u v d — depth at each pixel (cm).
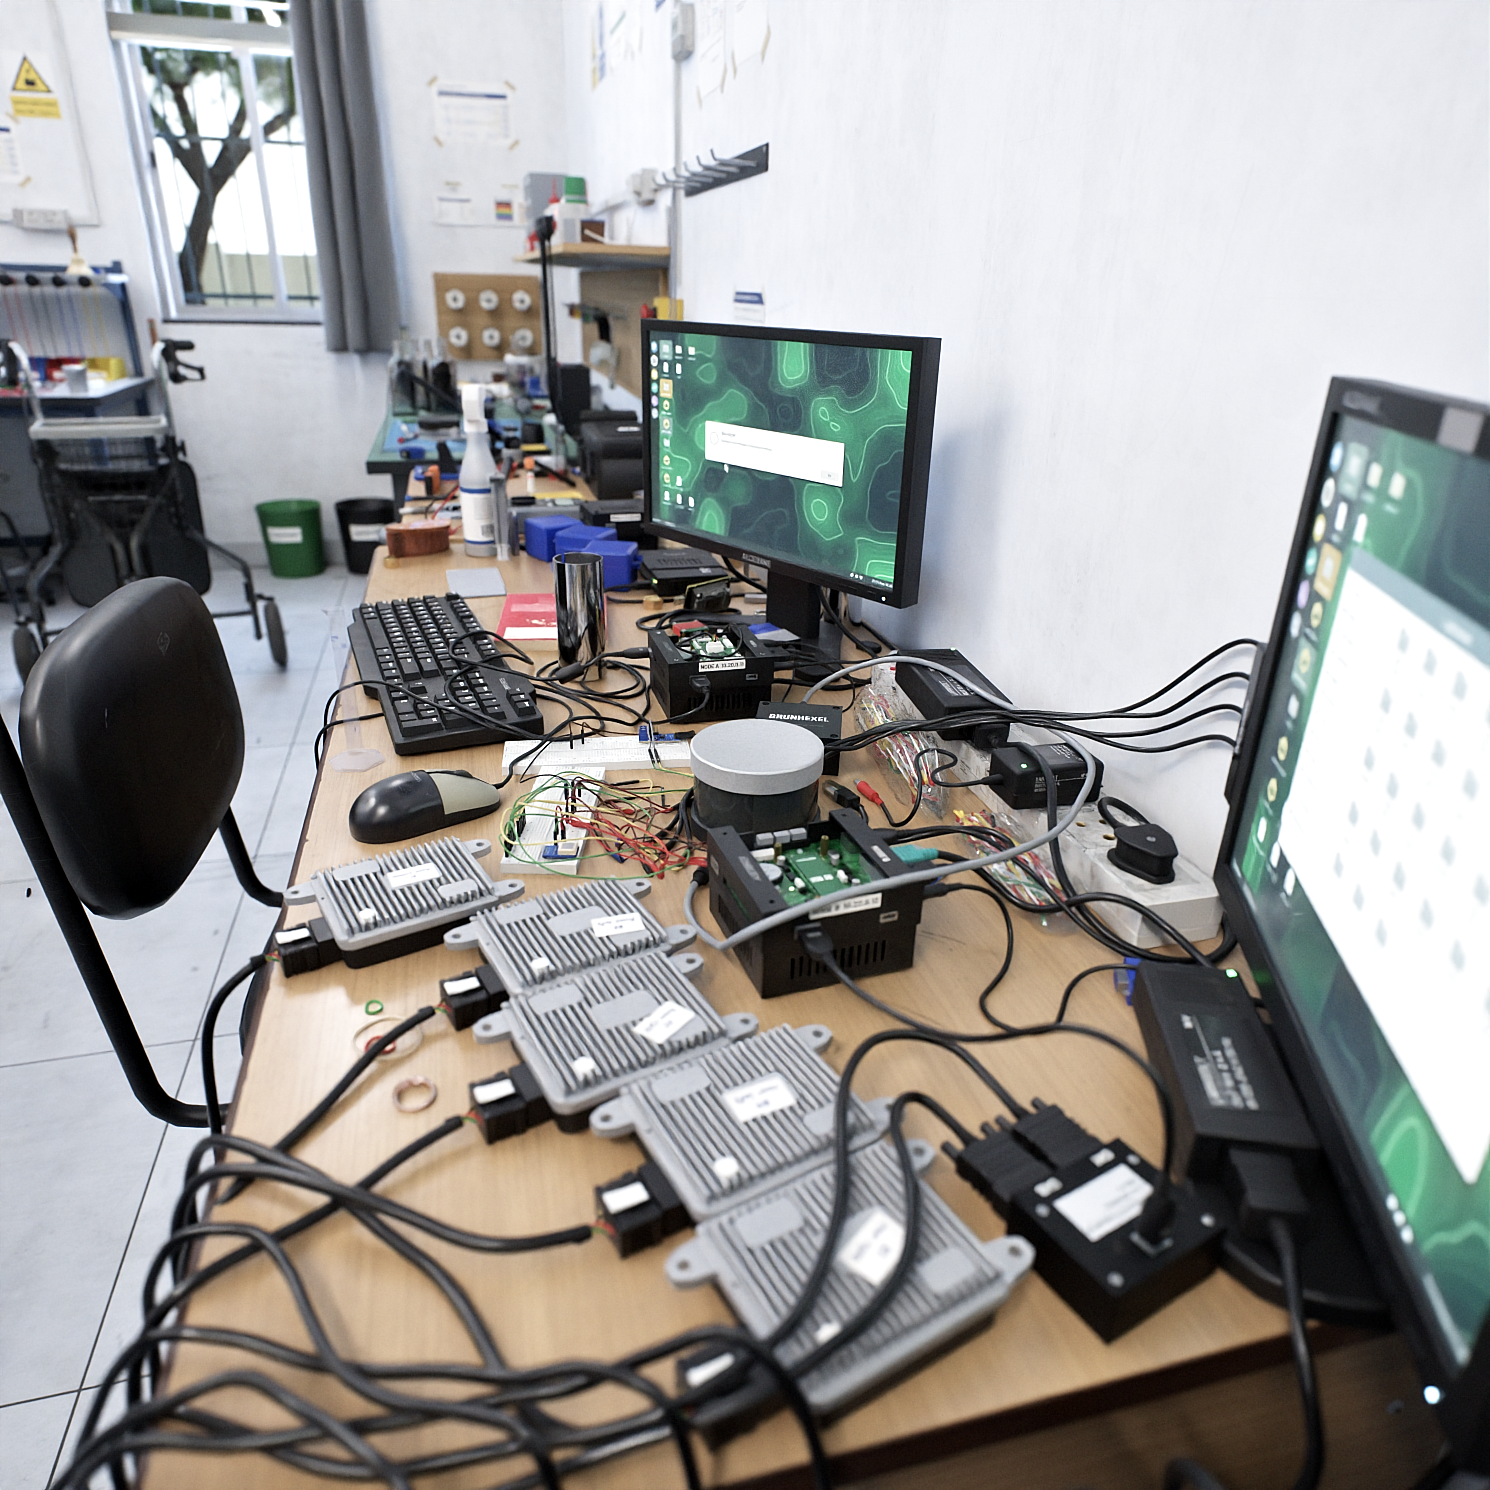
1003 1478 45.9
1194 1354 42.3
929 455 99.7
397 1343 41.9
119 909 90.5
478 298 421.3
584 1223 47.4
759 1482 37.7
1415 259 55.7
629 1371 35.7
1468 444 38.9
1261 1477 52.1
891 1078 56.6
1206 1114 48.4
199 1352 41.3
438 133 397.0
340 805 84.1
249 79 380.8
